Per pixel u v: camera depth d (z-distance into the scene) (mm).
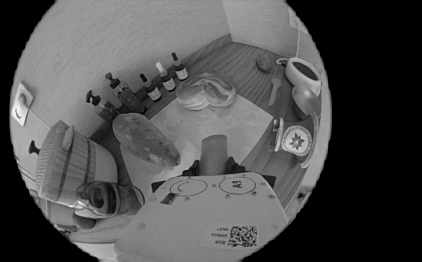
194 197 59
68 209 145
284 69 206
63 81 199
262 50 297
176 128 258
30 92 128
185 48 350
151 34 268
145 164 232
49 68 151
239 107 219
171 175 196
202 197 57
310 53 102
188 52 366
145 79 291
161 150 179
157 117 304
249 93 227
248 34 315
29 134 158
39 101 164
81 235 121
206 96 240
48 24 79
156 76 357
